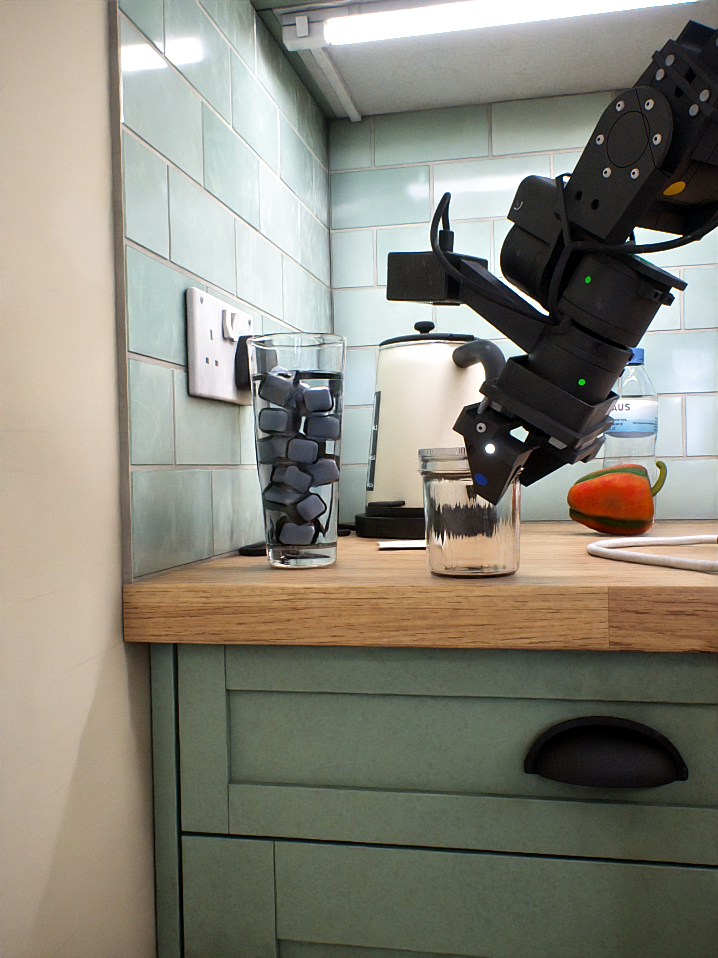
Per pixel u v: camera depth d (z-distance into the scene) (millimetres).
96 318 608
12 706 506
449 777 639
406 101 1177
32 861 522
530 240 604
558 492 1175
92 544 597
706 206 555
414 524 970
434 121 1200
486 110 1186
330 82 1089
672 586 562
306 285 1108
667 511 1148
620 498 939
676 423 1144
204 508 768
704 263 1134
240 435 862
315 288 1150
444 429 985
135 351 647
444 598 589
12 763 505
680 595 560
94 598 598
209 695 666
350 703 652
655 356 1148
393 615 596
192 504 743
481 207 1189
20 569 516
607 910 611
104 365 617
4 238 507
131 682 648
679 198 535
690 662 597
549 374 580
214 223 806
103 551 611
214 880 667
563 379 577
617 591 567
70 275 576
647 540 831
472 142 1190
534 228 599
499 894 625
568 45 1030
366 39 940
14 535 510
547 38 1012
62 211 568
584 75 1111
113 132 634
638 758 584
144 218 665
